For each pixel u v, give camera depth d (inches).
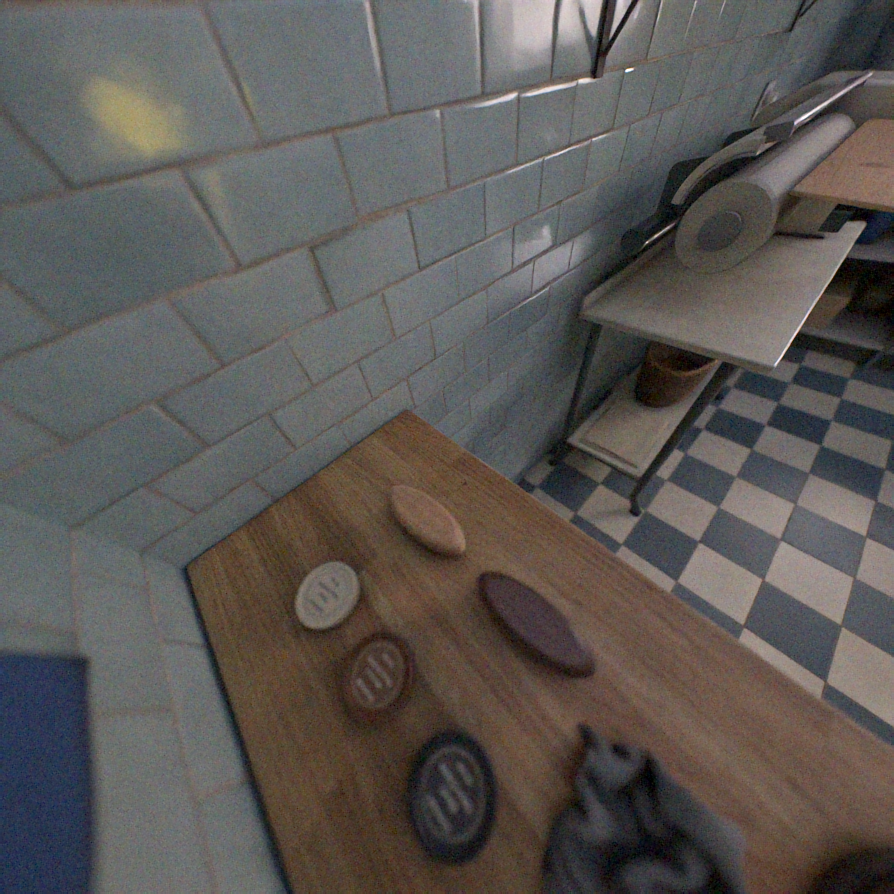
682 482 50.10
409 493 15.48
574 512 49.07
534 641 10.86
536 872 8.90
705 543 43.70
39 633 8.82
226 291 12.00
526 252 23.31
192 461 14.39
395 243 15.76
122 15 7.71
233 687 12.71
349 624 13.70
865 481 46.62
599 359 49.44
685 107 28.24
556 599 13.34
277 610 14.47
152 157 9.14
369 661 11.91
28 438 10.35
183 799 8.89
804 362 64.14
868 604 37.07
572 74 17.92
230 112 9.74
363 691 11.33
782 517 44.71
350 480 18.91
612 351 52.32
